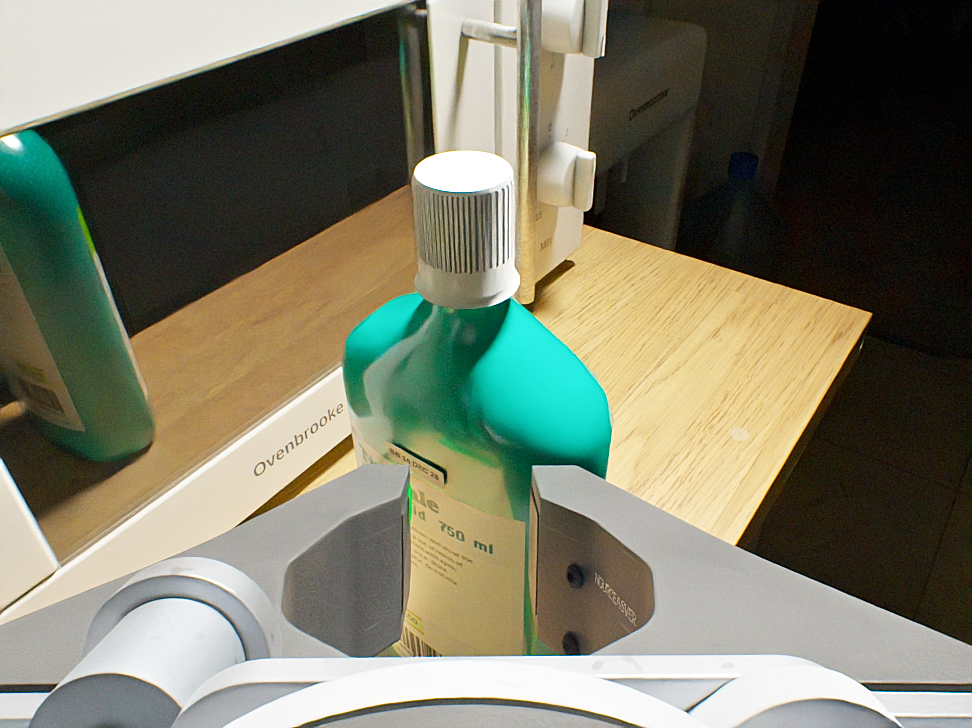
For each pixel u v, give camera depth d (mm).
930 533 1560
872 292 2240
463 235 194
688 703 54
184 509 359
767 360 518
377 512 126
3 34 231
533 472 147
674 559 105
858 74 3688
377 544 127
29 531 297
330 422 425
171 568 69
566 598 128
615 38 846
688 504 421
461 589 256
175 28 274
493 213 193
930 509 1609
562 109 509
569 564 126
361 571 124
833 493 1644
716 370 510
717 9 1754
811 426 495
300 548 107
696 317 558
